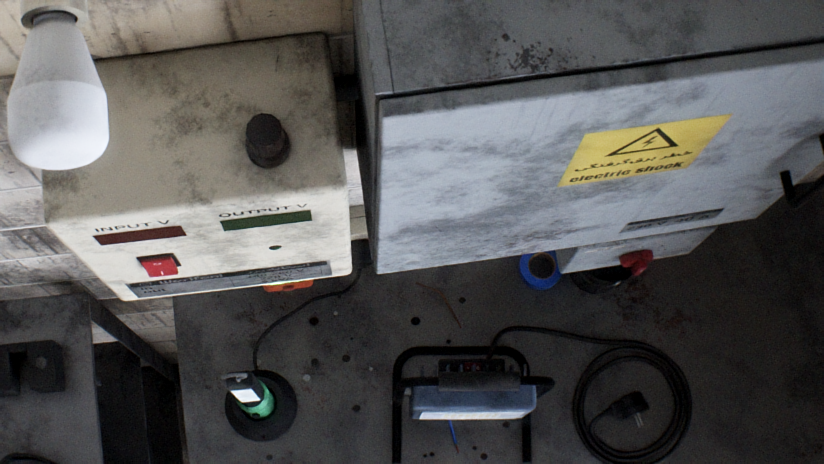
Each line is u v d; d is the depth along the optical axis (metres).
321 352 1.527
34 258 1.440
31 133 0.649
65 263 1.481
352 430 1.487
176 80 0.887
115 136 0.871
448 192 0.889
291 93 0.881
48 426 1.466
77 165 0.683
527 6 0.738
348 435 1.485
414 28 0.734
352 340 1.532
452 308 1.544
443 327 1.535
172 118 0.875
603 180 0.916
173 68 0.890
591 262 1.364
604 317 1.533
